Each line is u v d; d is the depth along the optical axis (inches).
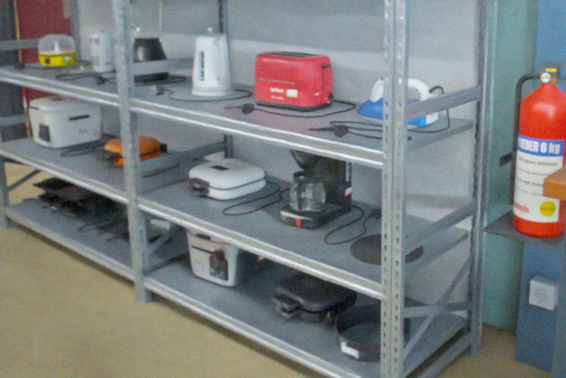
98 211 117.80
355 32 88.61
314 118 79.50
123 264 98.85
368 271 70.91
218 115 79.95
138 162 92.61
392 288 66.93
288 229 82.19
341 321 81.51
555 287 77.24
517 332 83.22
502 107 86.13
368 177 91.64
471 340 85.04
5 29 173.26
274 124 76.00
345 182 86.49
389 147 63.93
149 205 91.27
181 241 108.35
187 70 111.37
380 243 78.43
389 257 66.44
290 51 89.37
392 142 63.71
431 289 88.55
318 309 82.69
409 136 70.58
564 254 52.51
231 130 77.75
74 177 102.96
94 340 85.72
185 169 106.34
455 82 80.84
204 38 91.00
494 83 78.36
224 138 107.86
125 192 94.27
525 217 71.35
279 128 73.83
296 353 78.09
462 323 85.04
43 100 118.18
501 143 87.12
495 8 76.59
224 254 90.86
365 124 76.71
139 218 93.94
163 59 104.32
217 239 90.87
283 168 101.43
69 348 83.53
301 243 78.03
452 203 84.16
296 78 82.17
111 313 92.93
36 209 120.62
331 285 86.44
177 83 102.90
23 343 84.11
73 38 129.90
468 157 81.59
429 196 86.09
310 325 83.28
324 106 85.00
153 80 103.19
